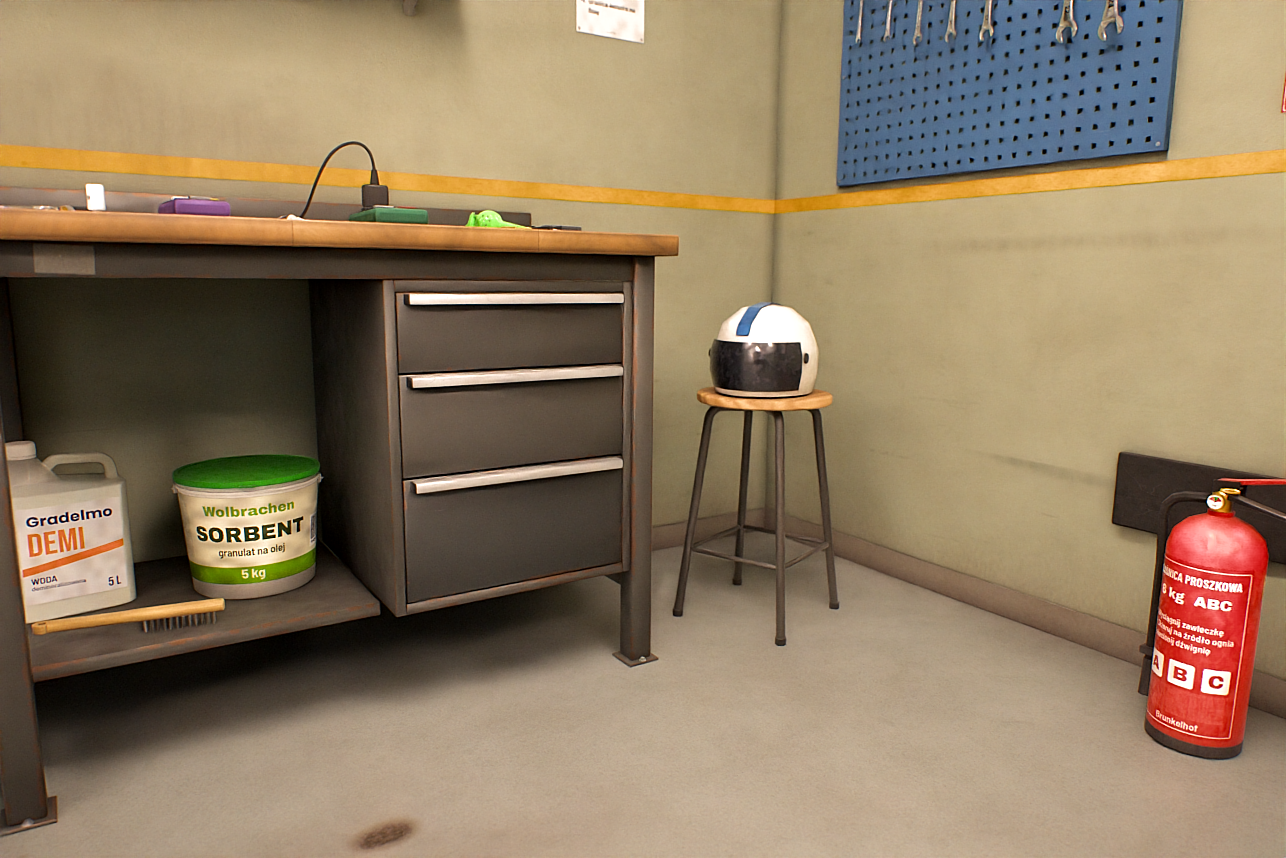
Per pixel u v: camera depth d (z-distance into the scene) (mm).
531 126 2258
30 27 1671
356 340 1643
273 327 1990
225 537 1581
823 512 2161
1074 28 1834
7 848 1251
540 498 1703
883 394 2433
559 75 2279
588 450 1746
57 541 1496
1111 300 1878
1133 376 1853
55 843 1264
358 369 1648
